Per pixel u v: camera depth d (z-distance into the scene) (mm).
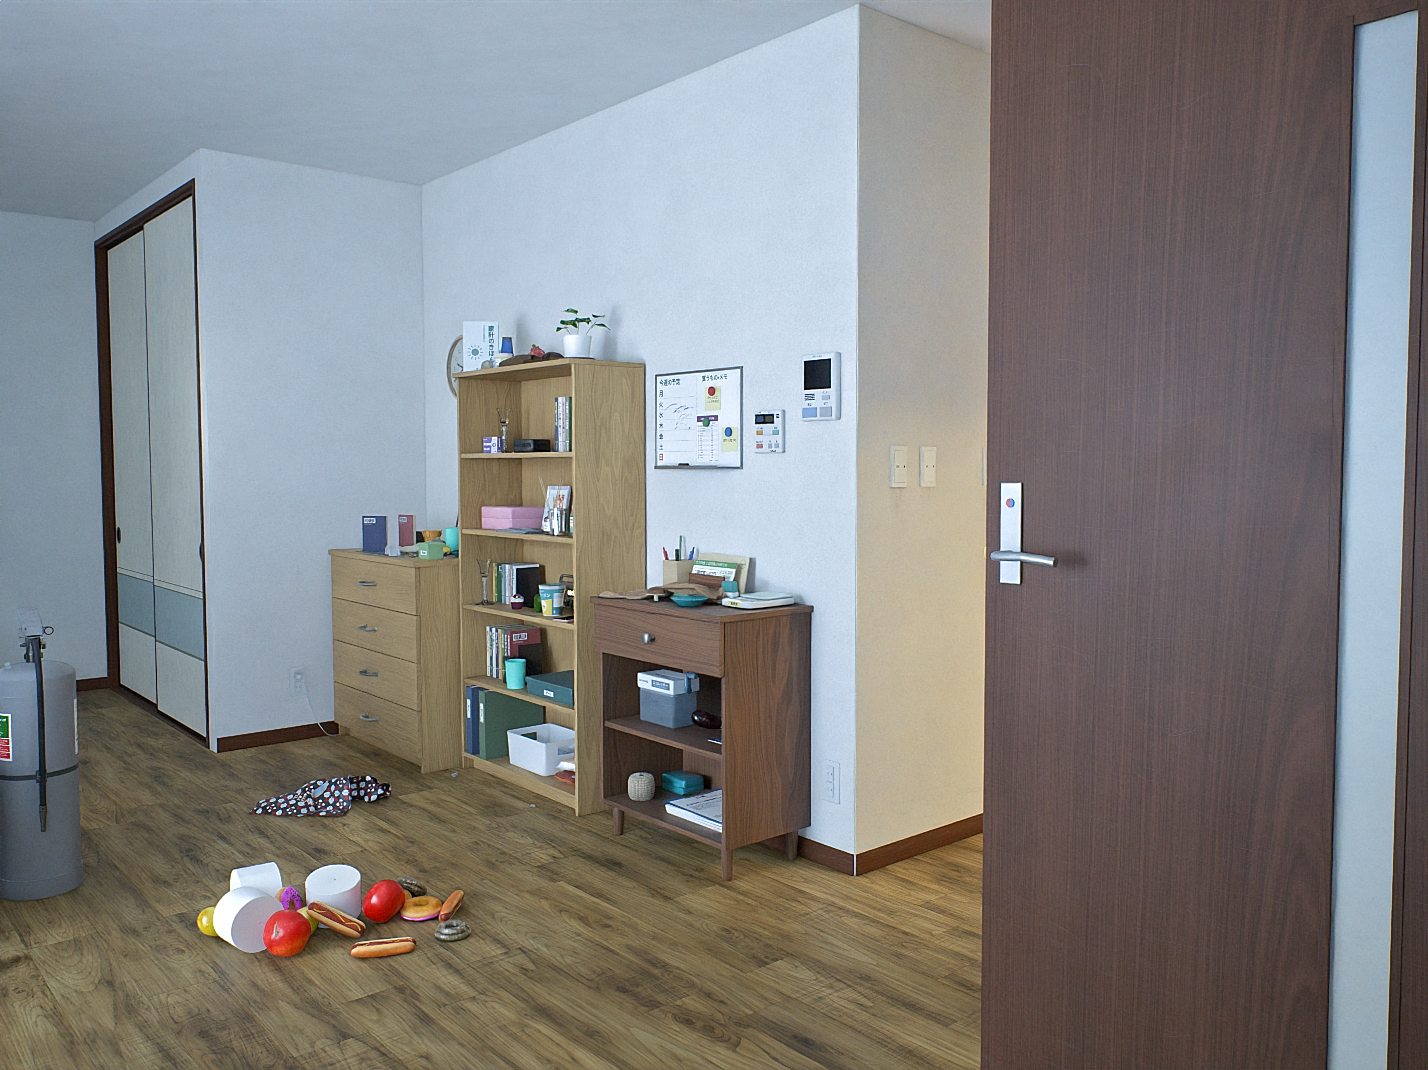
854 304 3125
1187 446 1724
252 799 3944
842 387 3170
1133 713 1807
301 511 4769
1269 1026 1661
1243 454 1660
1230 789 1693
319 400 4801
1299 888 1622
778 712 3223
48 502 5720
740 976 2573
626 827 3632
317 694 4844
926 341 3314
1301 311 1591
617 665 3569
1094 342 1836
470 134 4283
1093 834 1870
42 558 5713
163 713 5225
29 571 5678
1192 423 1717
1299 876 1621
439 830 3605
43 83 3703
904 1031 2323
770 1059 2214
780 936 2791
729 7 3098
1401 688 1510
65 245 5725
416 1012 2407
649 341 3834
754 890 3093
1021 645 1963
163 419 5059
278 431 4695
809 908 2967
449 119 4097
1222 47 1662
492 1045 2270
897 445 3249
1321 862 1596
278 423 4694
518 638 4251
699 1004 2440
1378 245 1526
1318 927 1604
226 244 4533
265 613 4689
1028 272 1925
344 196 4837
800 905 2987
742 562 3469
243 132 4252
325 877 2890
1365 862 1566
